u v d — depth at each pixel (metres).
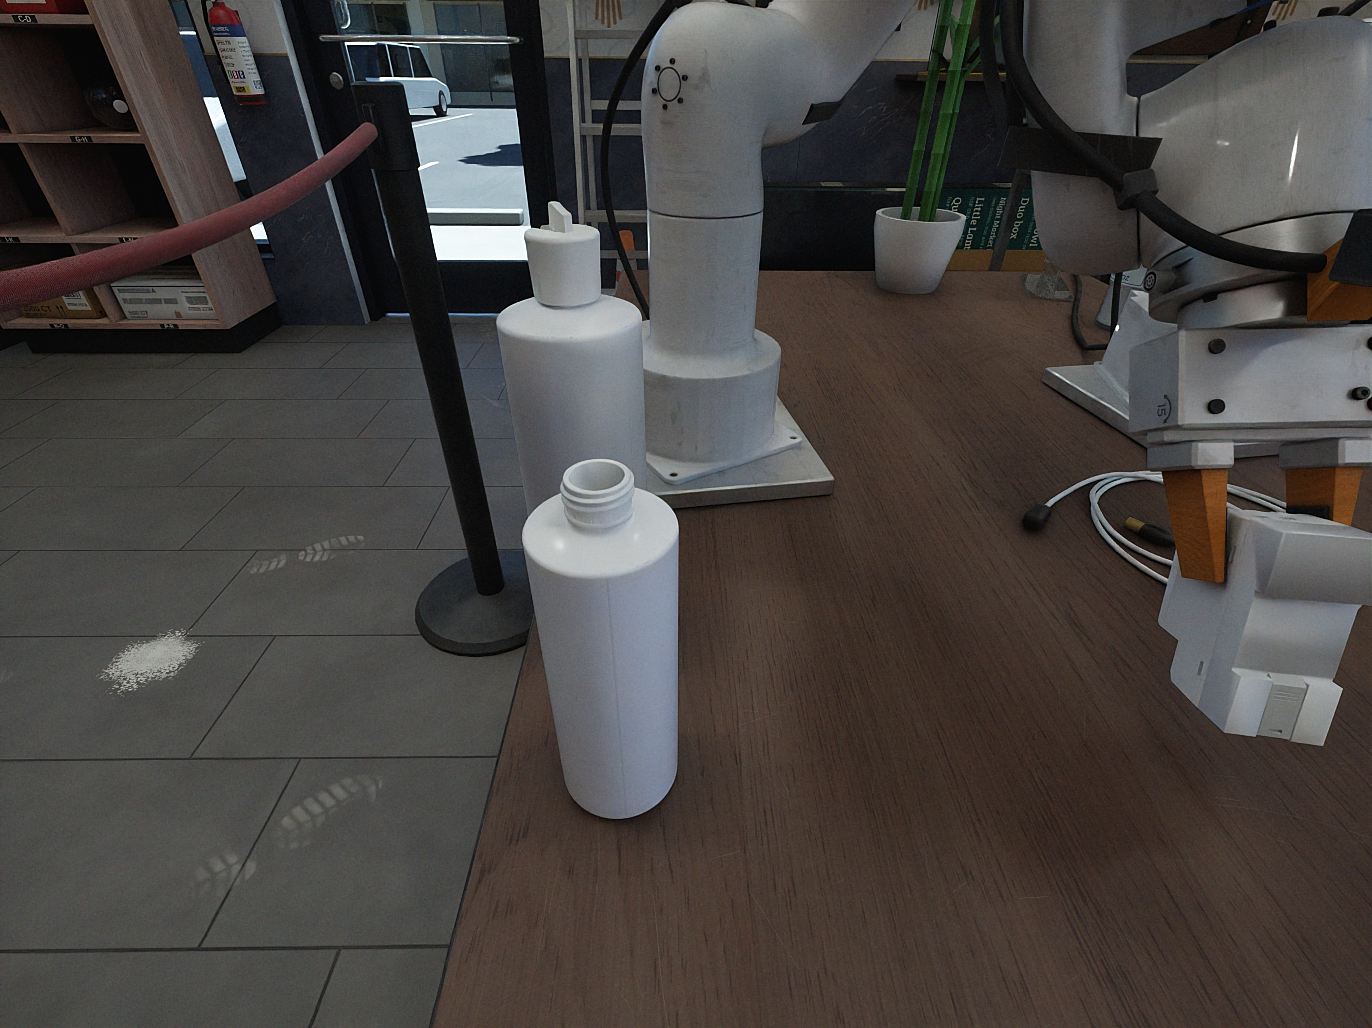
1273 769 0.295
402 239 0.994
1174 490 0.283
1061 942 0.236
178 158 2.389
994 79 0.305
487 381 2.527
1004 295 0.922
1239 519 0.264
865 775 0.291
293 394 2.414
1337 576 0.239
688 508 0.468
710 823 0.272
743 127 0.374
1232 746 0.305
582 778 0.258
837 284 0.963
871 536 0.441
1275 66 0.242
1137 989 0.224
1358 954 0.233
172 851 1.006
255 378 2.535
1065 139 0.269
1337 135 0.234
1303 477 0.277
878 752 0.301
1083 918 0.243
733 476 0.475
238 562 1.594
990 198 2.612
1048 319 0.833
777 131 0.420
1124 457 0.535
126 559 1.600
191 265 2.829
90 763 1.132
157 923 0.922
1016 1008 0.219
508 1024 0.214
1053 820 0.274
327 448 2.074
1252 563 0.254
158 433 2.150
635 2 2.381
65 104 2.421
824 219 1.188
